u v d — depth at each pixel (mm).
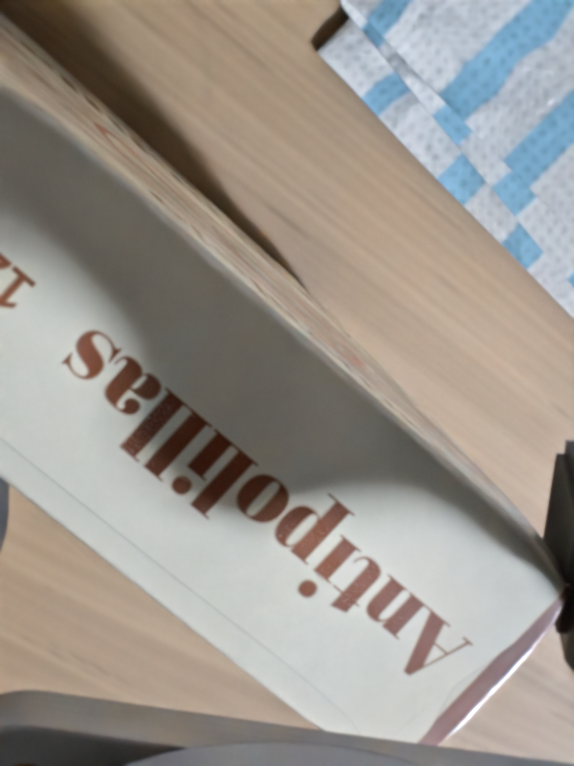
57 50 322
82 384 202
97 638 353
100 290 200
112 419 204
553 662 375
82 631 352
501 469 361
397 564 216
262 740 149
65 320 200
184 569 211
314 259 342
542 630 223
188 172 333
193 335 203
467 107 334
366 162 339
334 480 211
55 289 199
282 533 212
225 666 360
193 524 209
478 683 223
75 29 322
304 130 335
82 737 146
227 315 203
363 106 336
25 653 351
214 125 331
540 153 340
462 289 349
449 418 355
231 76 329
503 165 340
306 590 214
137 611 354
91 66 324
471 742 376
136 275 200
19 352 200
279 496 211
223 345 204
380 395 220
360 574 215
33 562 347
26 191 195
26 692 149
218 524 210
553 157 340
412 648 219
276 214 338
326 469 211
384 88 332
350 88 334
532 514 365
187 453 207
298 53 331
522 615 221
